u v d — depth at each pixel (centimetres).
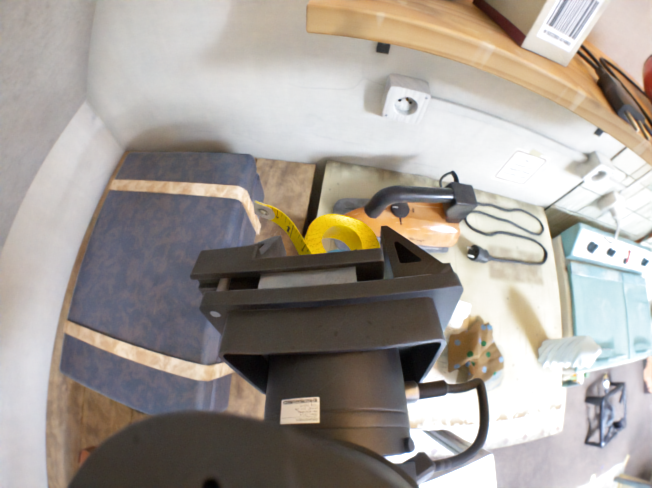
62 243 44.0
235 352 8.4
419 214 47.5
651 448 82.8
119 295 32.9
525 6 9.0
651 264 61.8
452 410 41.1
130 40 30.5
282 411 7.3
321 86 41.4
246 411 41.1
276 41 33.5
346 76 38.8
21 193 29.5
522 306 49.7
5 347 25.7
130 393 27.7
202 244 37.1
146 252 35.8
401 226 47.6
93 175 51.6
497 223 57.3
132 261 35.1
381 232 15.8
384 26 10.6
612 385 112.0
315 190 73.9
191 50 34.4
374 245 15.9
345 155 58.3
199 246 36.9
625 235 60.8
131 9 24.9
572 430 104.2
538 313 49.2
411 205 48.2
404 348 12.4
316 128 51.4
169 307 33.1
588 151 38.6
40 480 22.7
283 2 27.2
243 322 9.2
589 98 10.2
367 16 10.2
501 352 45.7
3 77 12.5
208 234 37.7
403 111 40.8
